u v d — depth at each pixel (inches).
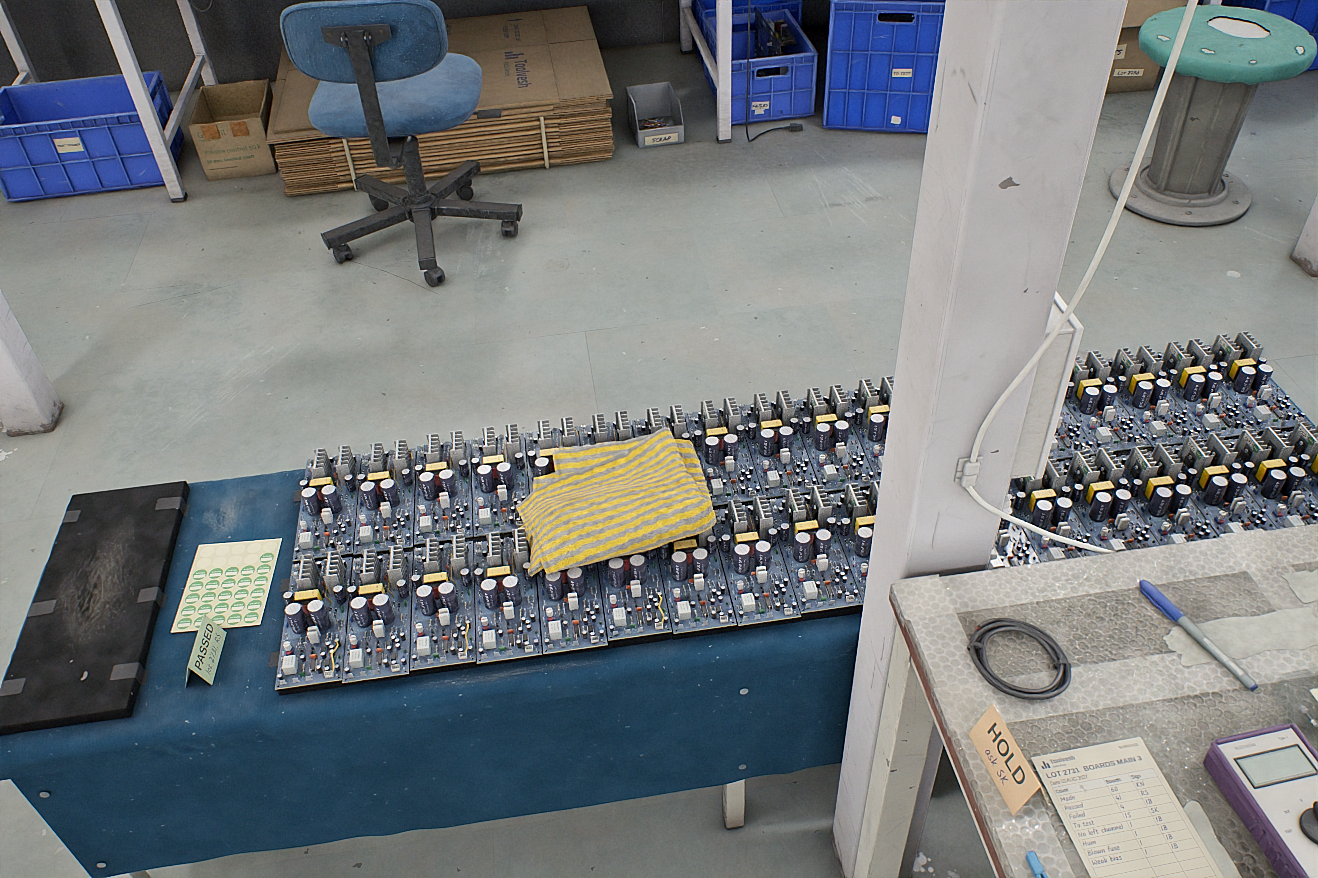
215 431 100.00
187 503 64.60
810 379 101.94
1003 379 39.03
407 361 106.72
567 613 56.02
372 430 99.15
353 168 131.00
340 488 63.47
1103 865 35.24
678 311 111.08
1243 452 61.78
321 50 98.84
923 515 43.33
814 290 112.84
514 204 120.93
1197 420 64.96
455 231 124.82
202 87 140.22
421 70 101.10
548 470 62.50
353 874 67.50
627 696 56.68
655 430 64.35
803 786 70.67
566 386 102.73
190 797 57.09
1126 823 36.28
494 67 138.19
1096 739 38.85
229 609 58.27
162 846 59.78
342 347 108.92
